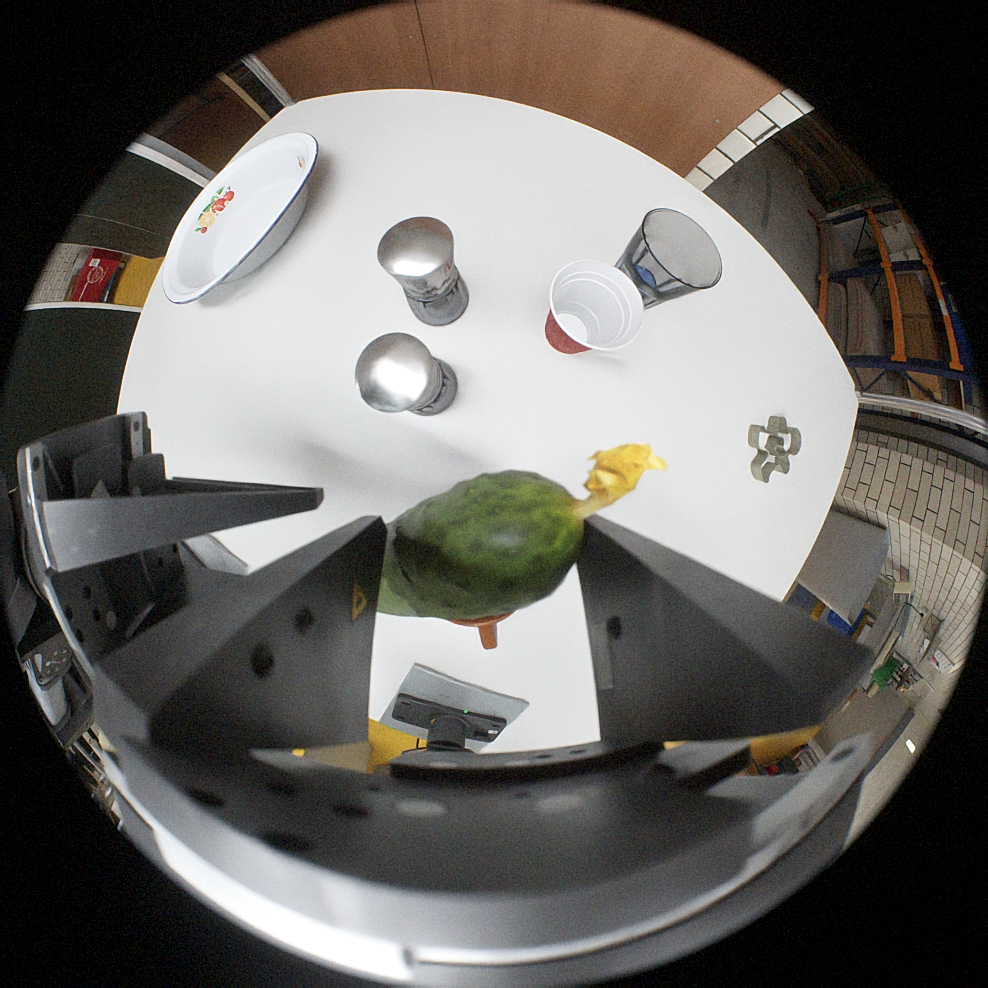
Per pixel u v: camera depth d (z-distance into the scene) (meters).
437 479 0.352
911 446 0.446
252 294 0.284
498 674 0.424
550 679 0.429
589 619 0.088
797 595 1.325
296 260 0.277
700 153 0.219
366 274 0.290
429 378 0.198
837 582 0.835
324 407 0.329
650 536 0.371
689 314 0.301
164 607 0.064
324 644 0.055
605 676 0.071
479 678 0.426
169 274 0.188
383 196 0.259
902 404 0.169
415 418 0.335
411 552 0.096
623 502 0.360
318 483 0.351
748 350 0.308
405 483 0.352
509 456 0.346
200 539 0.362
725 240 0.263
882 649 0.593
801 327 0.289
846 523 0.891
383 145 0.227
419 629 0.402
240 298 0.284
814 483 0.356
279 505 0.080
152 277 0.828
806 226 0.751
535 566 0.079
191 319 0.281
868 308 0.495
